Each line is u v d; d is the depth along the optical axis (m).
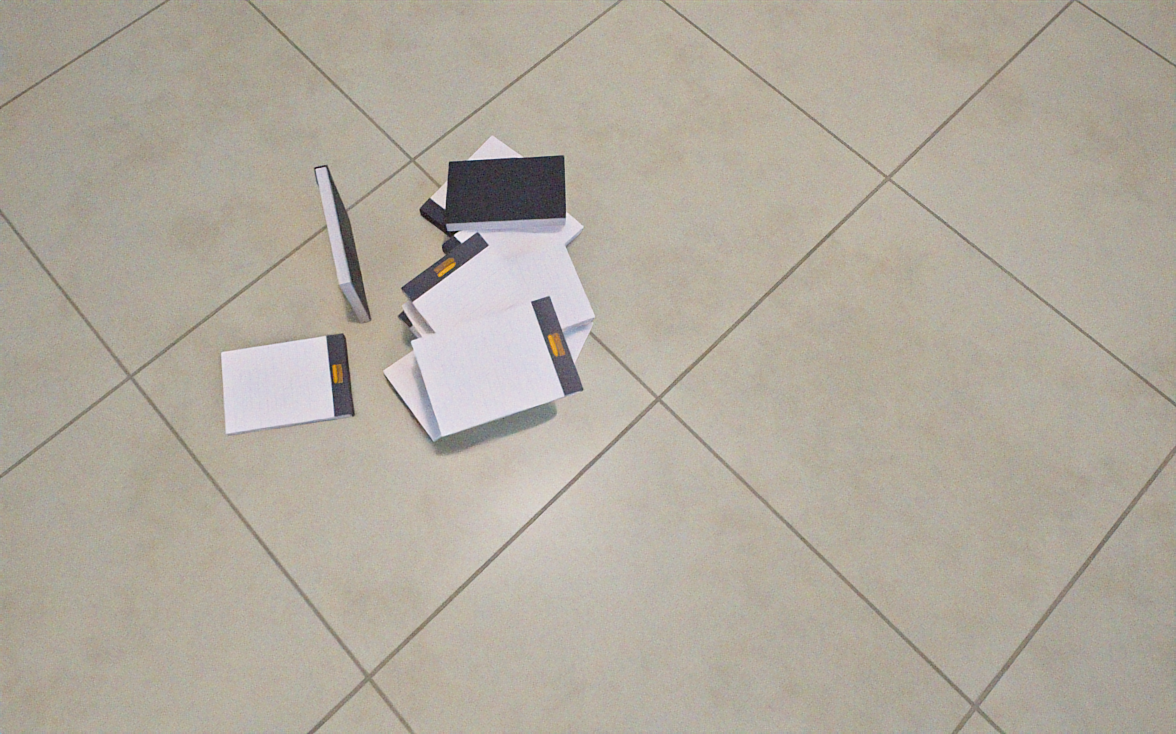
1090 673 0.384
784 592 0.397
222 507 0.412
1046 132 0.496
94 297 0.455
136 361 0.441
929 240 0.468
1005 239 0.469
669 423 0.428
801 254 0.465
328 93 0.506
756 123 0.498
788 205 0.477
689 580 0.399
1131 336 0.447
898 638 0.390
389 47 0.519
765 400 0.433
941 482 0.417
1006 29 0.525
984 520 0.410
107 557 0.403
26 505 0.413
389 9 0.530
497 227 0.440
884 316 0.451
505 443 0.424
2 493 0.415
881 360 0.442
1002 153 0.490
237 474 0.418
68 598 0.396
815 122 0.498
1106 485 0.417
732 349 0.444
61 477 0.418
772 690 0.381
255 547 0.405
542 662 0.386
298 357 0.432
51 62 0.514
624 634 0.390
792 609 0.394
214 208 0.476
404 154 0.490
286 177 0.484
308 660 0.386
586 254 0.465
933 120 0.499
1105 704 0.379
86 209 0.475
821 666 0.385
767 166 0.487
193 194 0.479
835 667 0.385
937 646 0.388
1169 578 0.400
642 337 0.446
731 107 0.502
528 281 0.421
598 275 0.460
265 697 0.380
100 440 0.425
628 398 0.434
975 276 0.460
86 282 0.458
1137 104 0.503
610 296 0.455
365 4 0.532
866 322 0.450
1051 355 0.443
